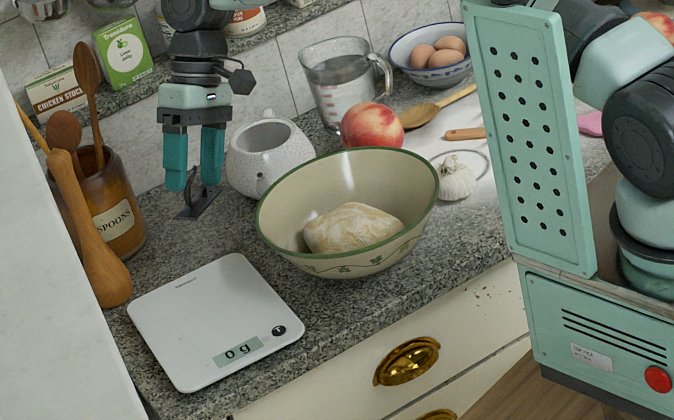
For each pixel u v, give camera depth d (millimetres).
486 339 1674
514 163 1272
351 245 1556
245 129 1795
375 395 1614
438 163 1757
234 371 1469
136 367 1538
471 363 1679
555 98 1171
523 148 1249
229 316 1550
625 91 1193
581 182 1222
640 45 1228
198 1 1528
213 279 1622
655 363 1283
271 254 1670
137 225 1731
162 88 1559
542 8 1276
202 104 1567
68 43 1795
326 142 1874
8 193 1239
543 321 1383
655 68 1244
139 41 1800
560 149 1211
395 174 1647
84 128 1783
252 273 1613
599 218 1366
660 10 1901
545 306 1365
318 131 1906
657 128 1166
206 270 1642
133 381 1521
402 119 1860
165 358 1511
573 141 1193
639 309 1259
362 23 1947
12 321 1299
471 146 1774
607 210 1374
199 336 1531
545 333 1392
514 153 1263
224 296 1586
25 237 1268
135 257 1739
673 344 1246
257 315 1539
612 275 1282
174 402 1468
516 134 1245
